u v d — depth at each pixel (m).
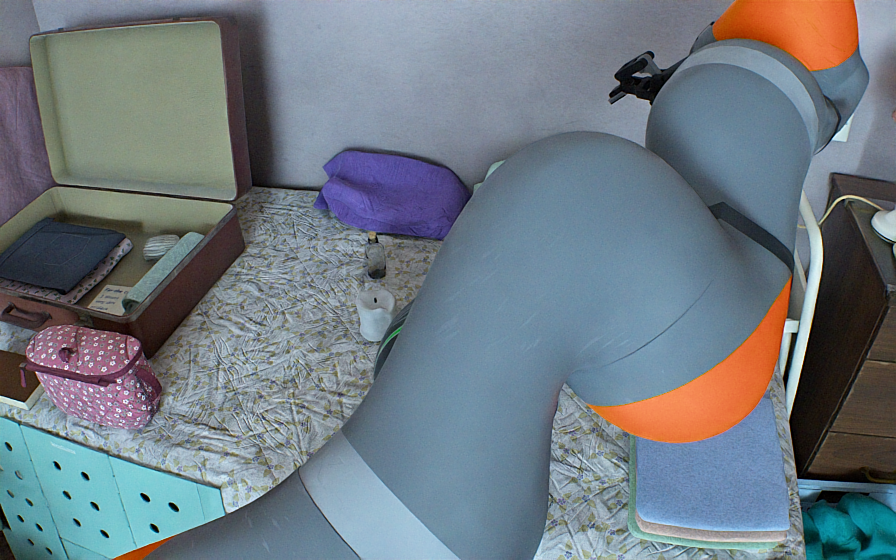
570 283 0.320
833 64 0.531
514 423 0.312
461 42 1.362
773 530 0.771
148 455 0.984
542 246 0.321
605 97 1.357
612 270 0.323
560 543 0.845
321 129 1.584
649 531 0.810
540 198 0.328
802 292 1.102
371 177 1.532
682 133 0.439
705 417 0.353
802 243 1.435
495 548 0.304
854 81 0.547
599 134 0.353
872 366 1.053
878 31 1.095
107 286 1.335
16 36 1.504
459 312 0.323
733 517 0.794
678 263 0.328
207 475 0.956
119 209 1.492
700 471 0.861
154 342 1.154
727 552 0.806
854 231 1.167
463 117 1.473
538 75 1.366
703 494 0.829
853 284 1.148
